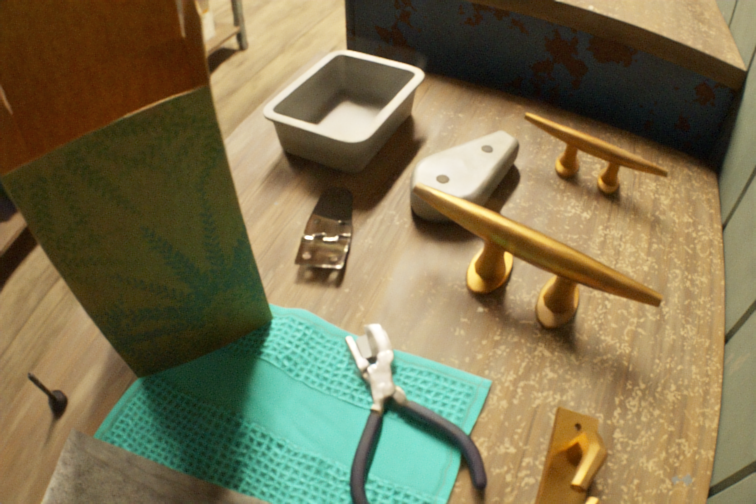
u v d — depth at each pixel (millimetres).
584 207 455
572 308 379
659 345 361
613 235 433
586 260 342
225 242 296
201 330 335
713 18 526
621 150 444
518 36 554
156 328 311
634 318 377
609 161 451
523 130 526
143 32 243
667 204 461
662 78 504
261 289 344
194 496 276
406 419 327
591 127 535
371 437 310
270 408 326
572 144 462
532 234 356
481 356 360
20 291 1419
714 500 268
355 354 349
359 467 297
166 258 278
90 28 222
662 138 559
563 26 518
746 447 258
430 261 414
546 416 329
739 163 431
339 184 470
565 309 374
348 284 400
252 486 294
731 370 331
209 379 341
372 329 360
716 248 424
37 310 1375
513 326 375
